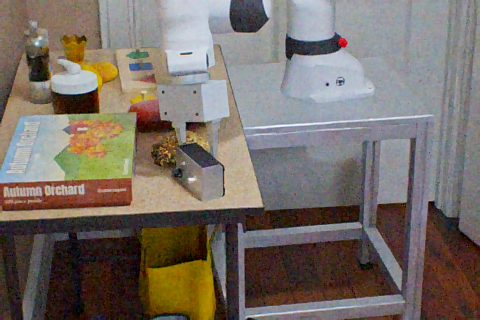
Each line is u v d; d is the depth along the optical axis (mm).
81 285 2850
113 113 1925
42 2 2809
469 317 2668
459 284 2822
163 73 2267
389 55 3061
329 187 3222
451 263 2930
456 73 3011
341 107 2342
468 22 2937
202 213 1670
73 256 2640
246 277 2875
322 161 3182
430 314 2684
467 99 3033
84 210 1670
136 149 1869
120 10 2823
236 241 1747
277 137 2256
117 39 2855
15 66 2517
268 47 3021
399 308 2492
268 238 2816
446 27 3038
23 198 1661
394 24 3024
